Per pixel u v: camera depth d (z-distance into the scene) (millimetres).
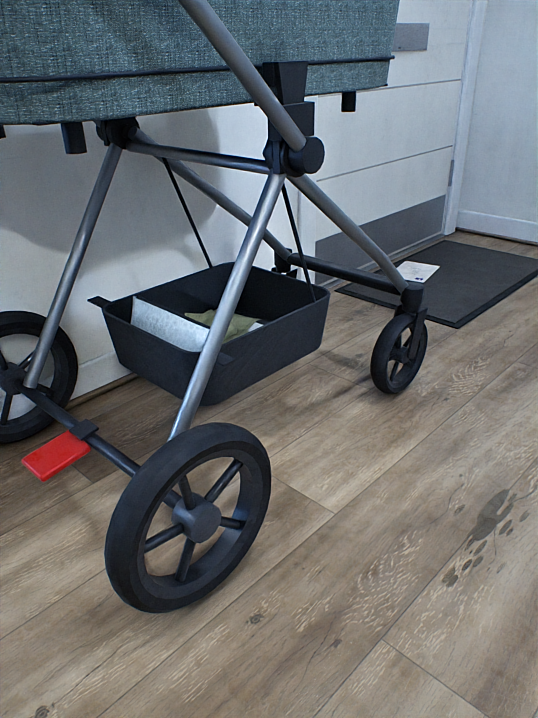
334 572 889
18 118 612
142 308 1075
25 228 1131
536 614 816
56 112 615
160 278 1410
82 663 767
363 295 1839
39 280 1186
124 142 1066
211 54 706
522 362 1448
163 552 932
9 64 583
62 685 741
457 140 2225
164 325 1031
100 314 1319
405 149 2007
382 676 741
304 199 1678
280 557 917
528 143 2157
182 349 923
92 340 1326
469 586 860
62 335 1182
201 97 719
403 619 814
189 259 1458
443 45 1972
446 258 2127
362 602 840
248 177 1513
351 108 1018
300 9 781
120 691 732
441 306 1746
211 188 1208
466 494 1034
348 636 792
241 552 876
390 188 2017
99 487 1073
